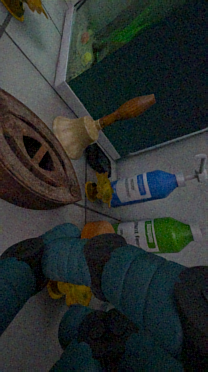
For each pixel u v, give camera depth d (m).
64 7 0.412
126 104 0.213
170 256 0.346
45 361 0.142
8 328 0.122
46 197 0.143
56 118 0.246
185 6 0.183
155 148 0.469
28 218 0.162
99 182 0.293
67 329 0.062
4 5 0.205
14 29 0.212
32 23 0.256
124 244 0.051
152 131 0.378
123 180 0.351
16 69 0.197
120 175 0.495
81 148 0.260
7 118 0.126
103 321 0.061
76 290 0.168
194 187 0.375
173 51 0.225
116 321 0.060
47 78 0.257
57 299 0.171
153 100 0.204
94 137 0.246
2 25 0.194
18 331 0.128
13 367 0.119
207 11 0.188
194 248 0.330
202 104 0.312
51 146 0.166
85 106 0.304
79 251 0.053
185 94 0.290
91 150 0.313
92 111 0.316
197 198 0.363
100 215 0.314
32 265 0.054
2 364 0.113
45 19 0.300
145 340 0.053
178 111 0.325
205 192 0.360
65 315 0.067
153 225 0.282
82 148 0.262
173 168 0.418
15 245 0.062
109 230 0.255
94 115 0.325
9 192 0.133
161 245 0.266
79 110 0.312
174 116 0.338
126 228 0.305
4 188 0.129
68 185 0.179
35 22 0.265
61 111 0.273
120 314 0.063
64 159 0.184
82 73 0.247
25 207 0.158
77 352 0.052
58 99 0.273
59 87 0.266
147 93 0.284
